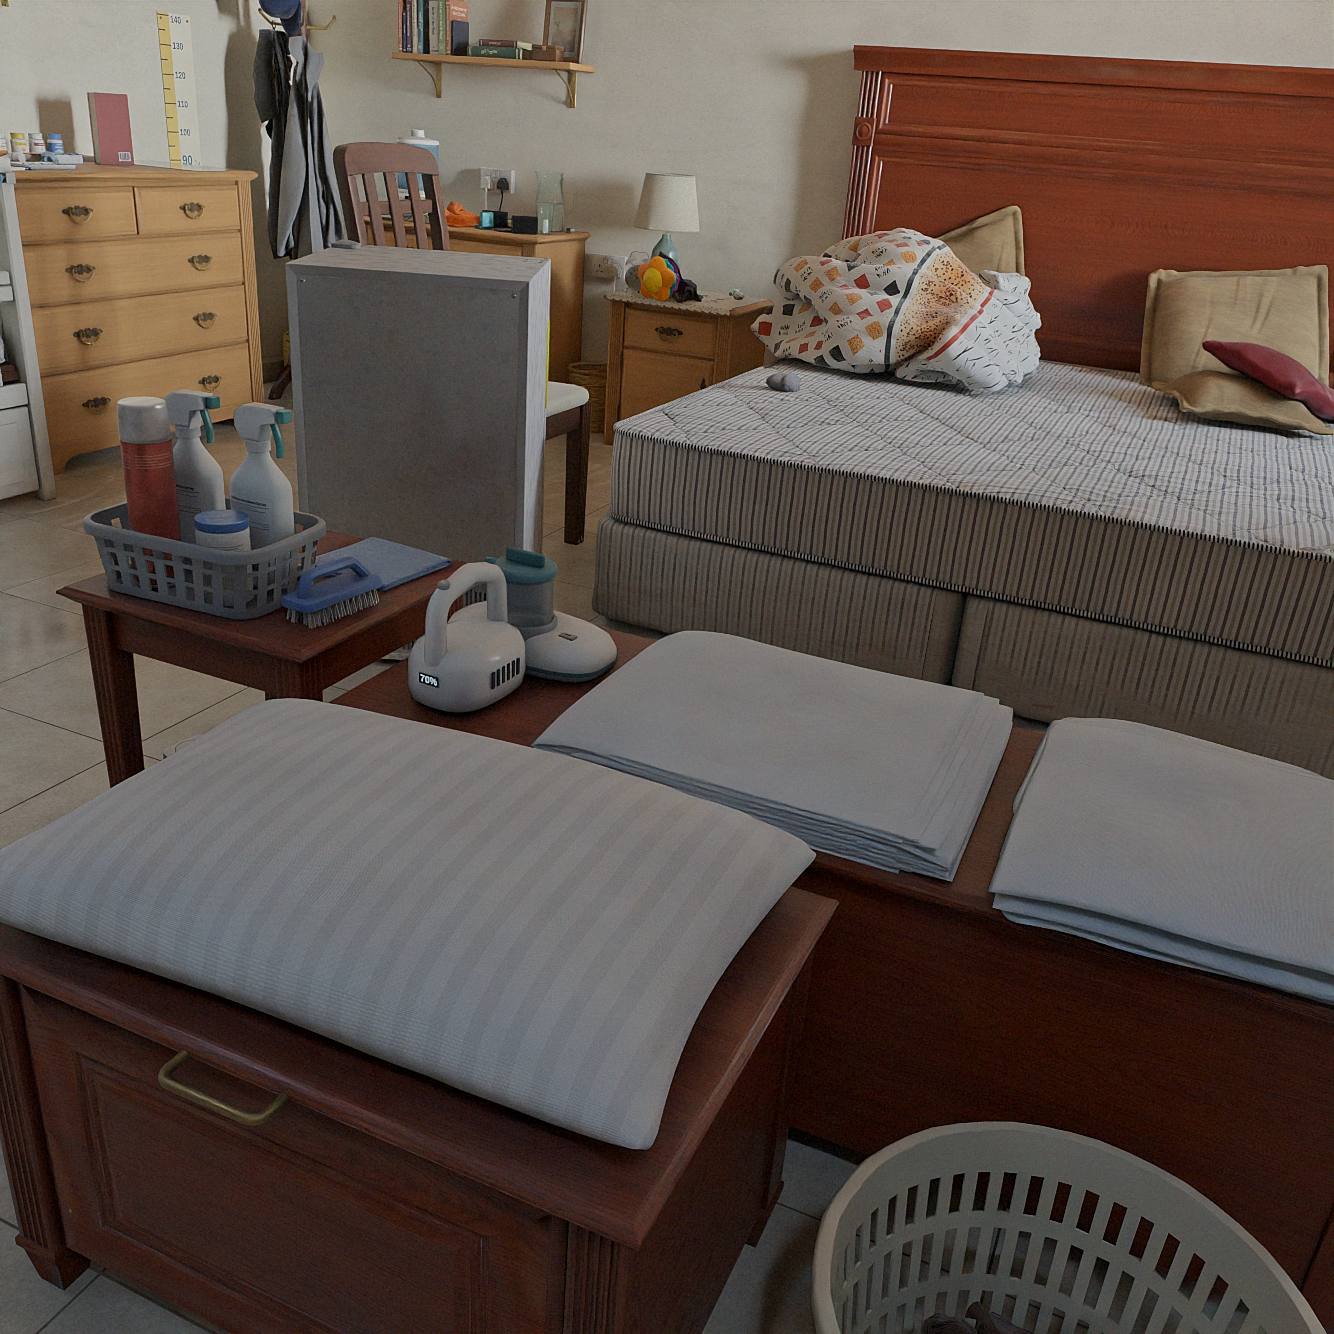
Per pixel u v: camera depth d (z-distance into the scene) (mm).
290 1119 998
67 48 4137
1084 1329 1322
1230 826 1300
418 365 2476
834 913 1346
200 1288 1151
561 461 4494
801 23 4326
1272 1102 1210
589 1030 898
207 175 4149
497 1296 966
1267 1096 1210
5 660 2639
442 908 971
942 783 1365
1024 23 4043
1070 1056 1286
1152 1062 1249
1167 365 3874
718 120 4562
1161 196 4007
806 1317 1311
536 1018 900
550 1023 899
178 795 1097
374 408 2512
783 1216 1431
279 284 5311
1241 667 2453
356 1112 926
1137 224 4064
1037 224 4189
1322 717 2418
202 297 4276
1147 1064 1252
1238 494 2719
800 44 4351
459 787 1123
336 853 1020
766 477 2741
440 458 2554
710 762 1376
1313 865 1217
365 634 1698
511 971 927
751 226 4649
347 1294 1053
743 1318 1304
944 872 1262
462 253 2786
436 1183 948
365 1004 927
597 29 4629
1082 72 3941
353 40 5059
